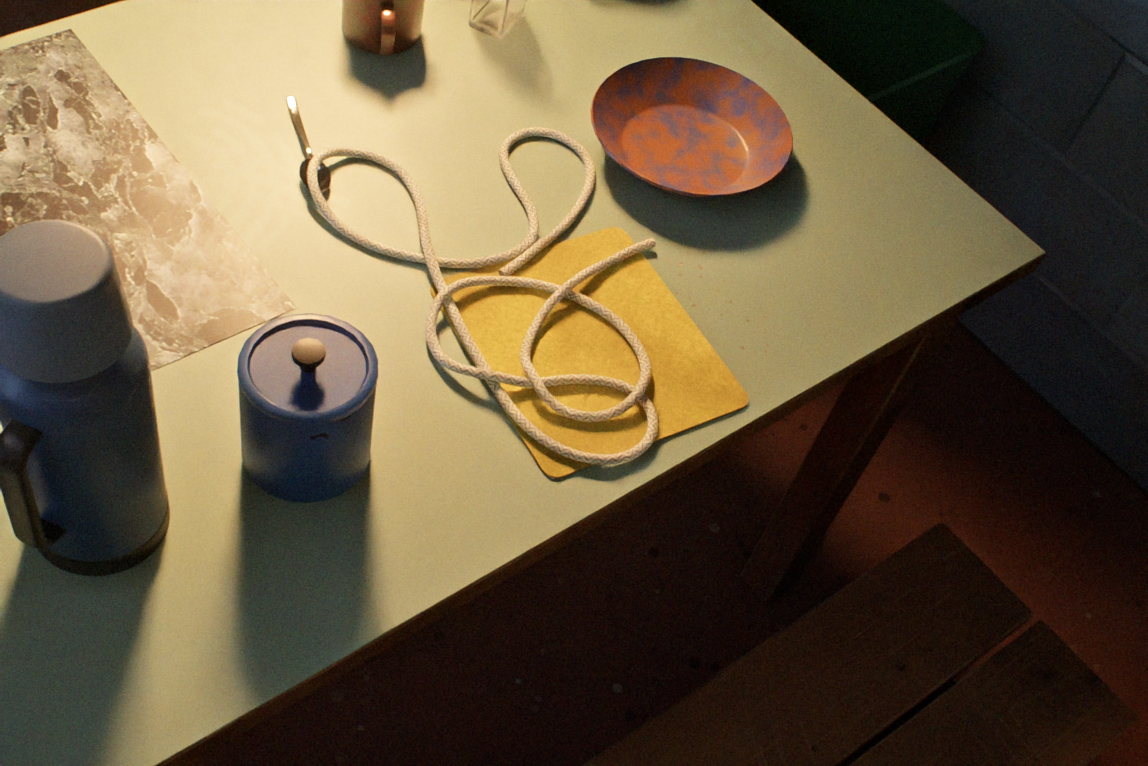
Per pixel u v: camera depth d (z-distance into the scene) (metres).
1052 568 2.069
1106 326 2.108
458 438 1.159
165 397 1.141
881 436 1.664
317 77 1.400
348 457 1.070
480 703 1.807
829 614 1.452
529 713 1.809
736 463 2.101
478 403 1.184
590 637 1.888
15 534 0.956
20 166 1.269
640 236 1.332
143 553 1.042
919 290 1.343
